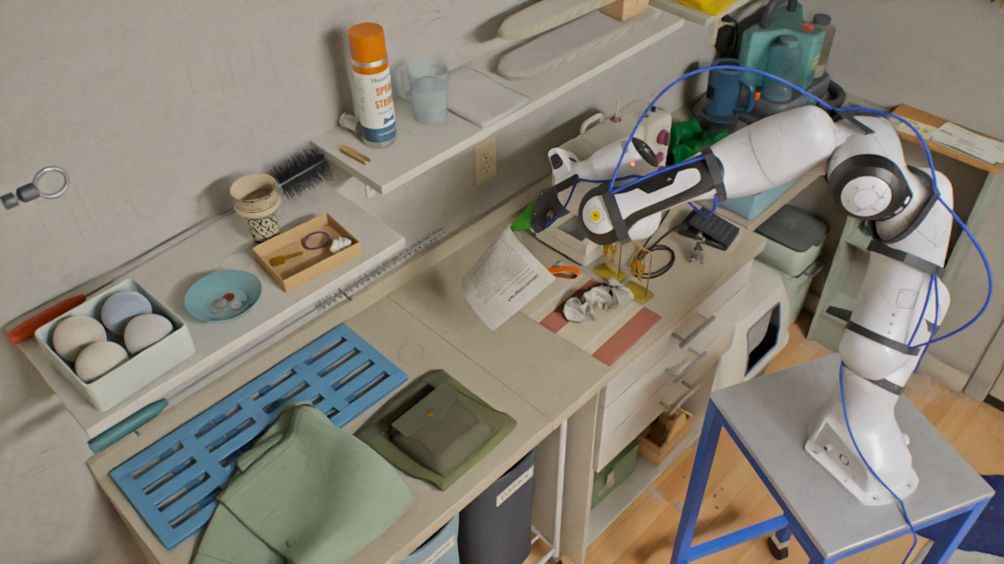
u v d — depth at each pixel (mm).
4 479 1480
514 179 2154
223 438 1676
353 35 1433
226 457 1642
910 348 1369
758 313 2631
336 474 1529
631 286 1976
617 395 1935
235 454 1647
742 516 2558
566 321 1899
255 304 1321
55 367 1267
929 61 2418
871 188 1218
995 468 2664
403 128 1626
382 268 1510
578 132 2262
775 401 1767
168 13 1286
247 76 1440
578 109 2209
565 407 1720
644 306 1931
